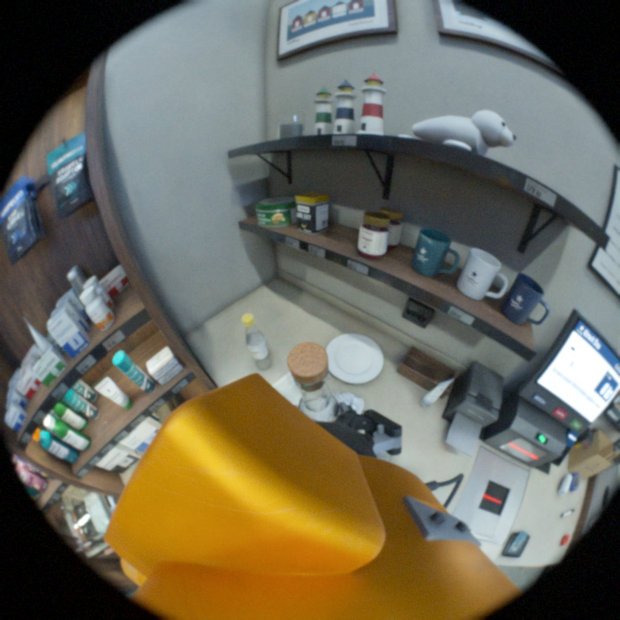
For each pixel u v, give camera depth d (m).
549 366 0.286
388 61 0.219
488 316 0.337
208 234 0.665
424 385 0.610
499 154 0.242
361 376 0.642
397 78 0.250
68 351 0.204
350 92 0.286
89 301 0.236
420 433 0.511
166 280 0.605
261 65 0.351
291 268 0.988
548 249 0.268
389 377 0.659
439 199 0.412
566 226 0.202
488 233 0.371
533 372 0.334
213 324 0.824
